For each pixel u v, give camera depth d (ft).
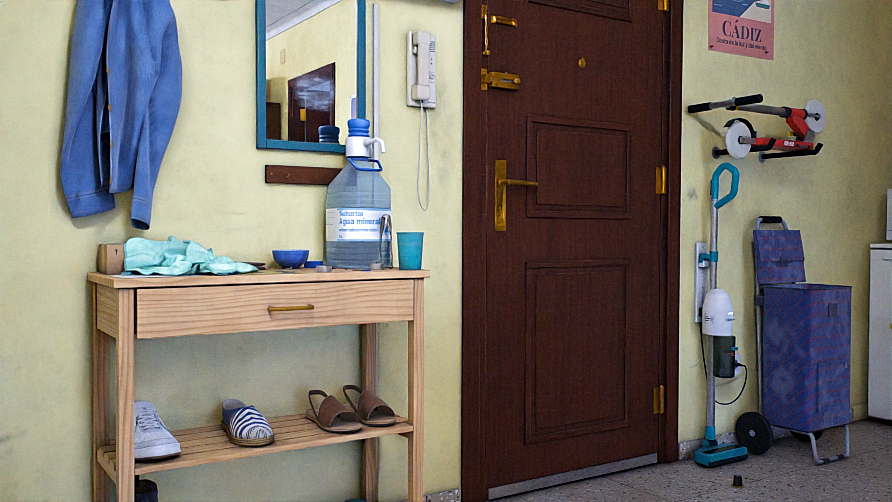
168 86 6.574
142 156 6.322
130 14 6.265
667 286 10.269
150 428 6.117
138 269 5.992
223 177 7.125
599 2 9.530
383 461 8.082
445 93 8.386
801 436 11.436
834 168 12.268
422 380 7.067
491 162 8.741
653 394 10.222
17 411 6.289
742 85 11.032
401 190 8.123
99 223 6.577
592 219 9.578
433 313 8.368
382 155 7.994
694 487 9.380
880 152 12.950
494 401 8.839
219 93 7.089
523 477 9.088
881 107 12.932
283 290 6.319
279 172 7.361
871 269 12.491
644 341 10.111
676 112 10.267
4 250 6.214
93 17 6.067
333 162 7.704
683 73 10.378
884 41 12.928
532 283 9.096
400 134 8.101
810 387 10.262
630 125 9.856
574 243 9.430
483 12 8.620
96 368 6.435
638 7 9.913
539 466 9.213
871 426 12.393
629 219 9.917
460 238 8.532
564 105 9.295
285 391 7.491
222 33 7.093
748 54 11.077
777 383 10.591
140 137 6.319
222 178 7.120
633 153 9.928
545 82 9.131
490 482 8.834
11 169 6.227
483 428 8.756
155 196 6.812
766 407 10.718
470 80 8.508
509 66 8.845
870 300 12.510
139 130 6.295
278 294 6.297
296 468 7.570
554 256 9.266
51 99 6.367
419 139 8.225
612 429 9.838
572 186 9.361
